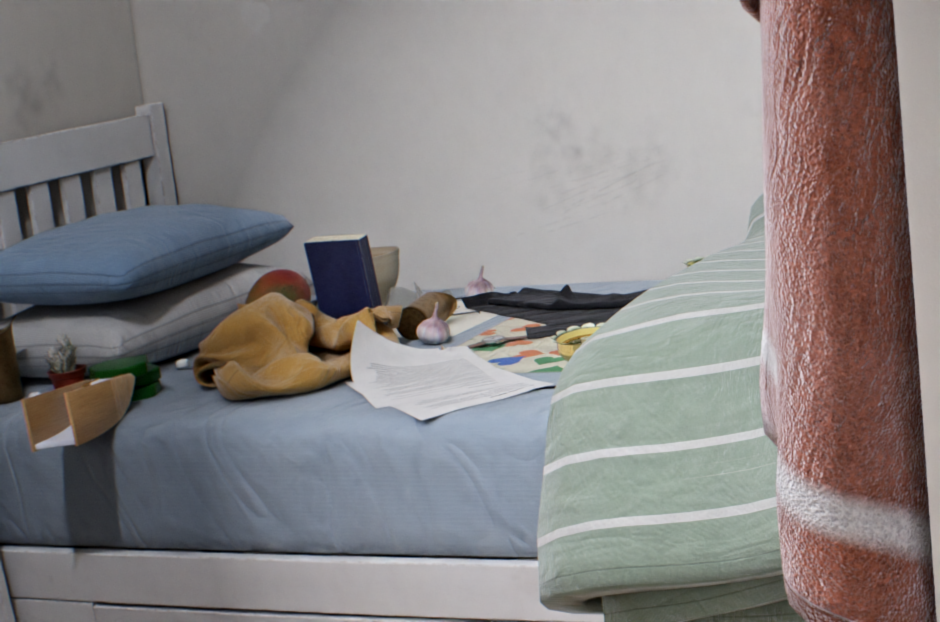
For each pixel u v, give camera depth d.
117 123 3.084
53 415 2.221
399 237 3.200
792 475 0.906
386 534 2.195
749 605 1.879
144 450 2.257
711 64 2.957
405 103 3.115
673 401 1.913
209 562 2.269
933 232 0.854
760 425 1.860
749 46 2.932
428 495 2.163
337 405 2.254
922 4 0.821
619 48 2.987
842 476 0.891
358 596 2.223
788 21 0.857
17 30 2.854
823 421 0.887
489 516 2.149
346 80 3.130
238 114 3.206
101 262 2.490
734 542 1.821
